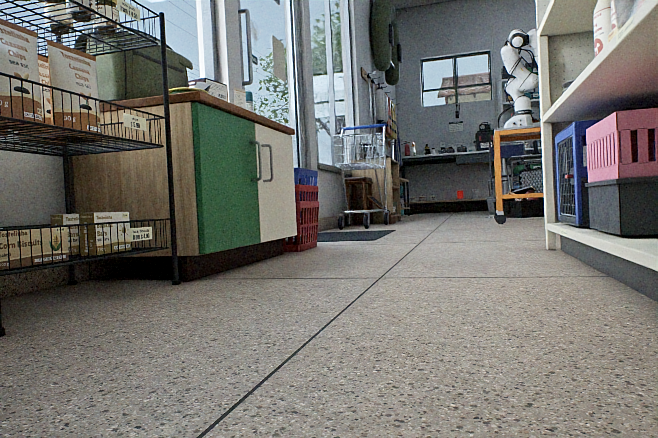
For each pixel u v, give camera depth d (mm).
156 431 411
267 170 1697
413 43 8054
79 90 1057
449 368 530
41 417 451
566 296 876
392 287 1059
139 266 1661
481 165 7814
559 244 1814
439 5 7921
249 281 1254
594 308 774
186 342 690
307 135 3577
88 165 1375
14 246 874
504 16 7652
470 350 589
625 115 950
